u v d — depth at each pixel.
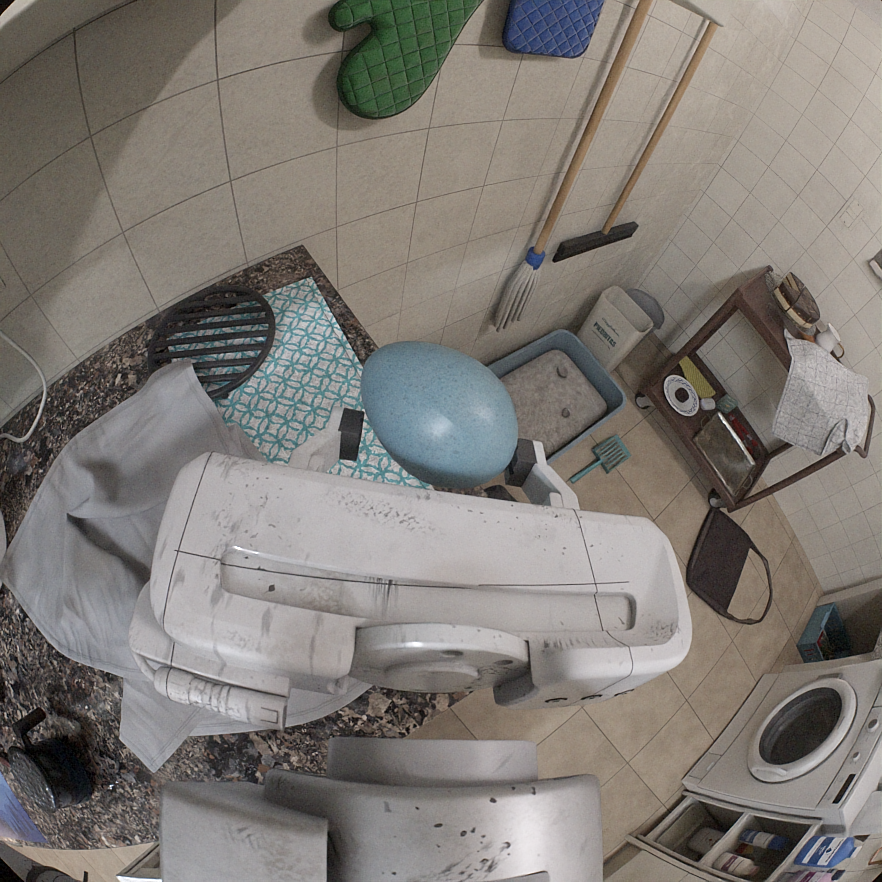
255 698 0.101
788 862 0.304
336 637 0.111
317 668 0.104
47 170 0.212
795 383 0.984
